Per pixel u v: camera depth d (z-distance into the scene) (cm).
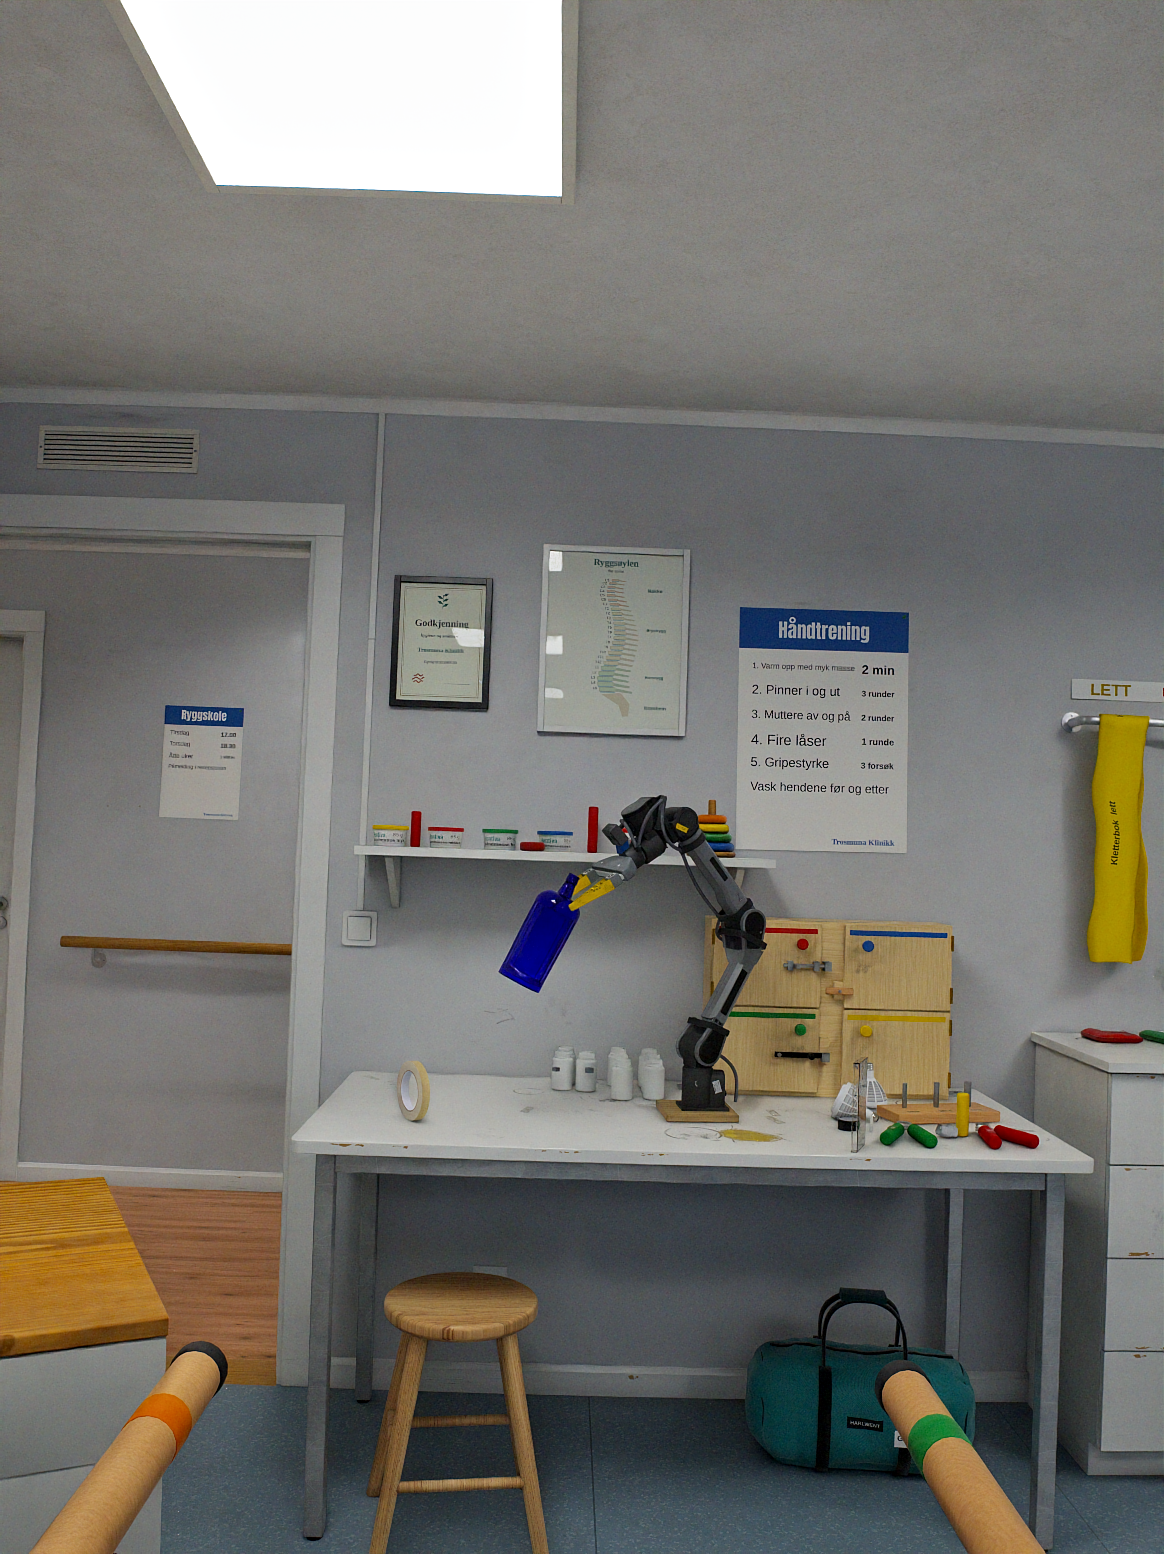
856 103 175.0
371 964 296.7
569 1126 243.3
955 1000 299.1
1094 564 305.2
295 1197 292.3
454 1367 291.3
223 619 462.5
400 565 301.7
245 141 182.6
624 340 262.6
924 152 186.8
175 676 461.0
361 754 299.2
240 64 163.7
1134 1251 254.0
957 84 169.4
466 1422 242.9
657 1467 257.8
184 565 463.2
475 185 193.7
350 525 301.9
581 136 186.2
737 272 229.4
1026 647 303.8
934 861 300.7
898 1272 295.5
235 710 460.7
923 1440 94.8
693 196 202.7
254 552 462.5
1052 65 164.1
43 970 454.6
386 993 296.4
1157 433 303.8
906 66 166.0
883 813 300.8
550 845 285.4
